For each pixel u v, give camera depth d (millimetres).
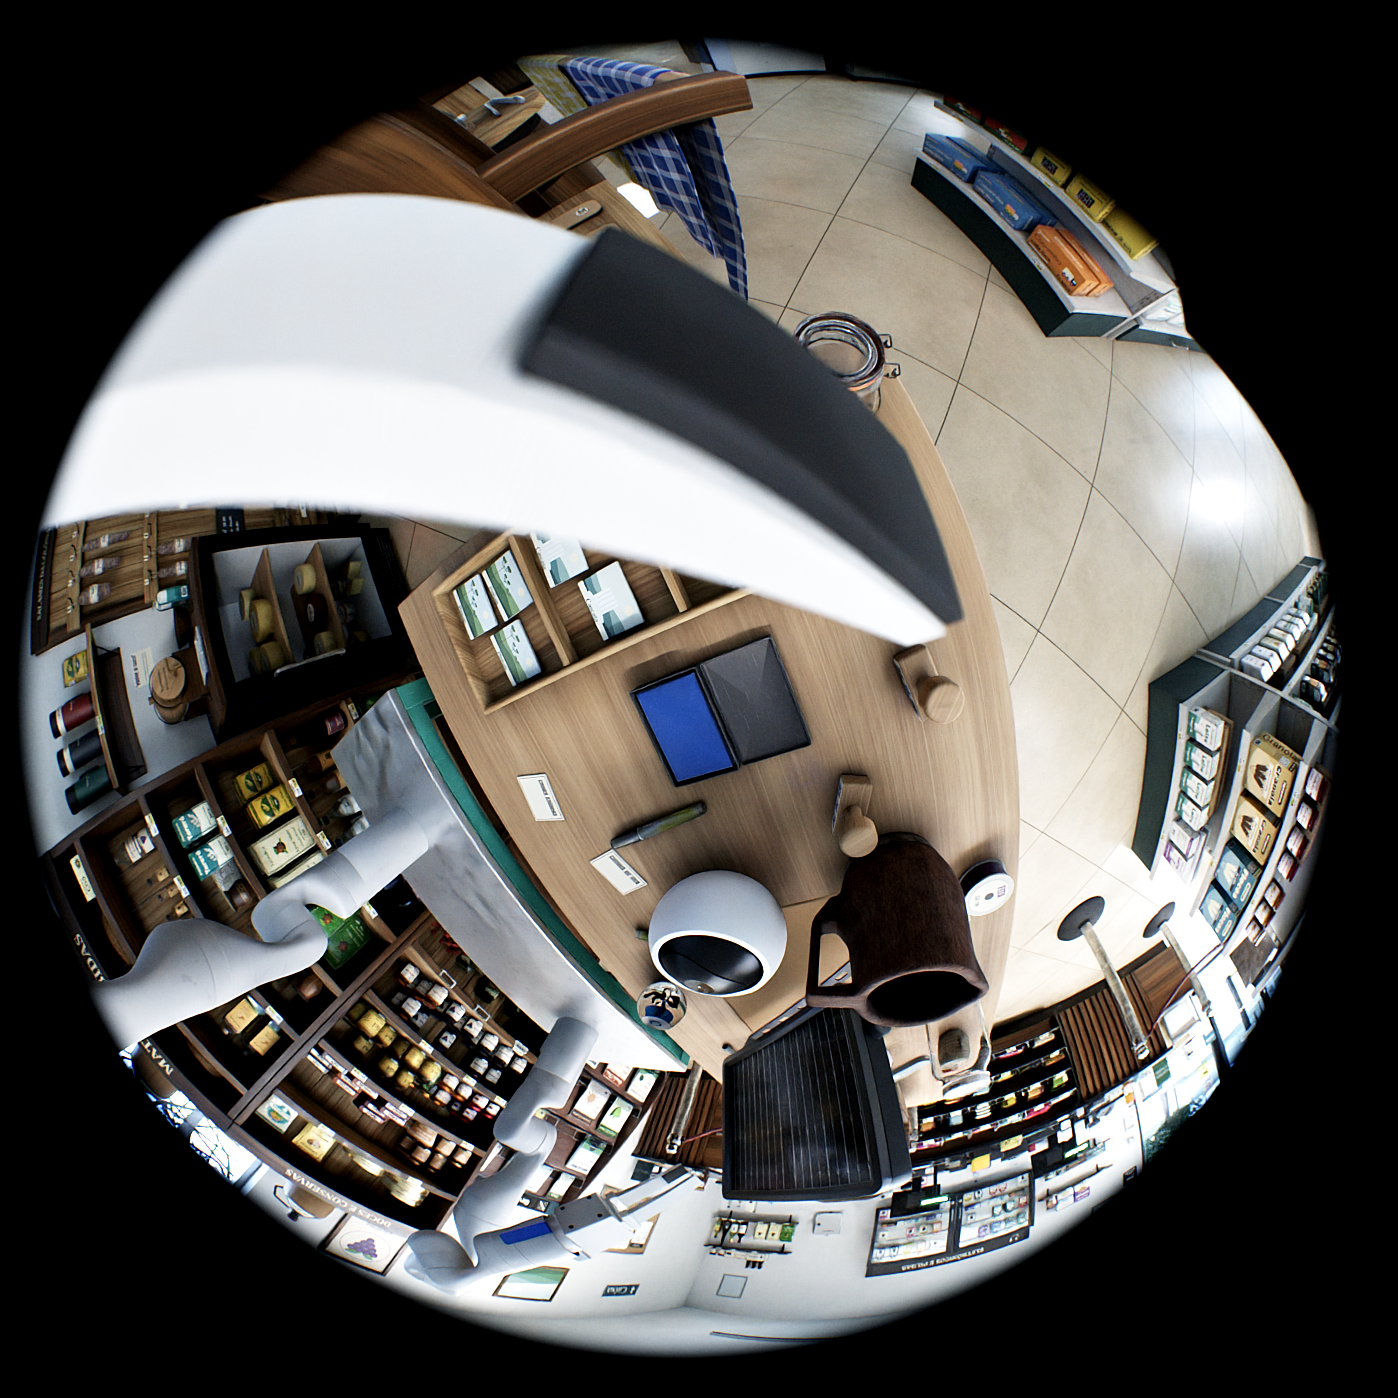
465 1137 808
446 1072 935
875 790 359
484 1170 796
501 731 458
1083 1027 969
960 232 468
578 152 60
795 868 410
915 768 342
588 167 332
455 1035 1135
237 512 956
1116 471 647
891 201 492
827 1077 304
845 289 753
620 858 467
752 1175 266
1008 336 629
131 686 447
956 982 229
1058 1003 1295
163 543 567
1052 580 878
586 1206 178
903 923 252
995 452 817
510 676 410
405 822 525
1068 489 759
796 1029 409
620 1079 1613
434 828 532
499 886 528
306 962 278
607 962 563
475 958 663
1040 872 1152
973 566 274
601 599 356
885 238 604
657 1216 1209
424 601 434
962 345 713
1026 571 903
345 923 920
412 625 452
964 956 207
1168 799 705
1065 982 1252
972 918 372
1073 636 899
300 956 264
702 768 385
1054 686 968
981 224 355
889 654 319
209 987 99
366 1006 876
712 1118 1778
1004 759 312
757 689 358
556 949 548
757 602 337
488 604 391
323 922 842
